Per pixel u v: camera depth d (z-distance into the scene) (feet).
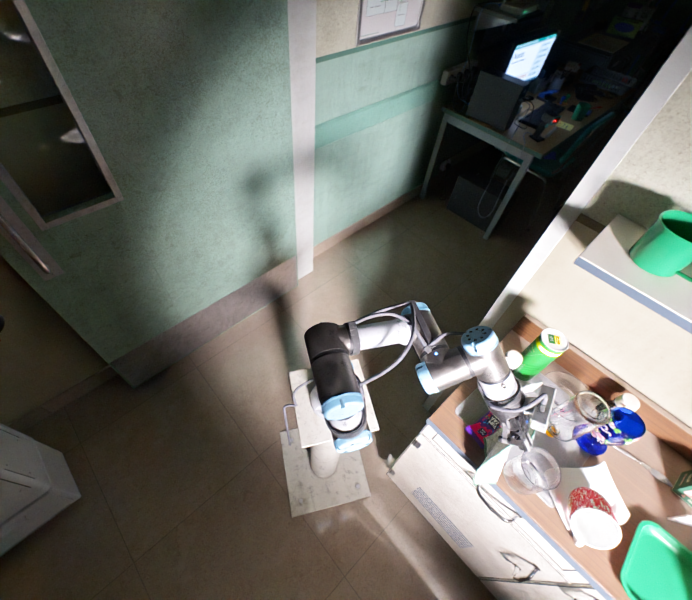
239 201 5.009
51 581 4.417
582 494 2.488
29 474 4.045
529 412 2.206
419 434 3.569
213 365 6.345
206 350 6.520
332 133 5.998
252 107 4.242
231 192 4.814
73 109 3.072
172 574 4.531
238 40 3.661
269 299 7.125
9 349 4.527
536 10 6.544
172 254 4.780
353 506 5.123
